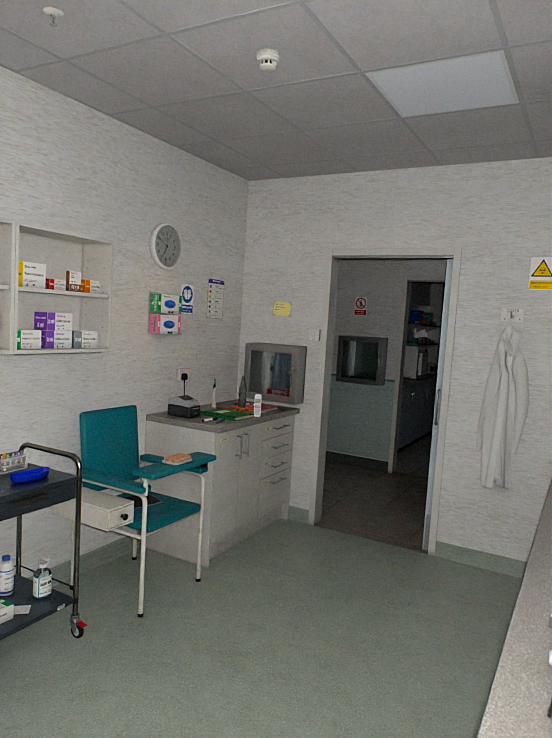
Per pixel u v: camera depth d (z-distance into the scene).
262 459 4.080
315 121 3.153
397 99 2.779
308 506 4.469
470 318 3.802
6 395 2.859
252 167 4.182
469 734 2.246
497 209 3.687
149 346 3.750
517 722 0.993
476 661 2.747
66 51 2.477
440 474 3.941
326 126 3.222
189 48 2.381
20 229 2.692
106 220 3.322
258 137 3.490
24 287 2.616
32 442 3.021
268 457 4.156
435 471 3.957
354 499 5.188
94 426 3.219
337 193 4.223
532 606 1.422
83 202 3.163
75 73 2.703
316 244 4.326
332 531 4.354
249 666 2.600
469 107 2.825
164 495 3.432
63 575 3.293
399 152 3.619
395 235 4.024
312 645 2.799
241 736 2.161
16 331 2.588
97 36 2.324
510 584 3.617
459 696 2.476
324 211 4.281
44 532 3.147
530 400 3.646
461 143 3.374
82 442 3.166
